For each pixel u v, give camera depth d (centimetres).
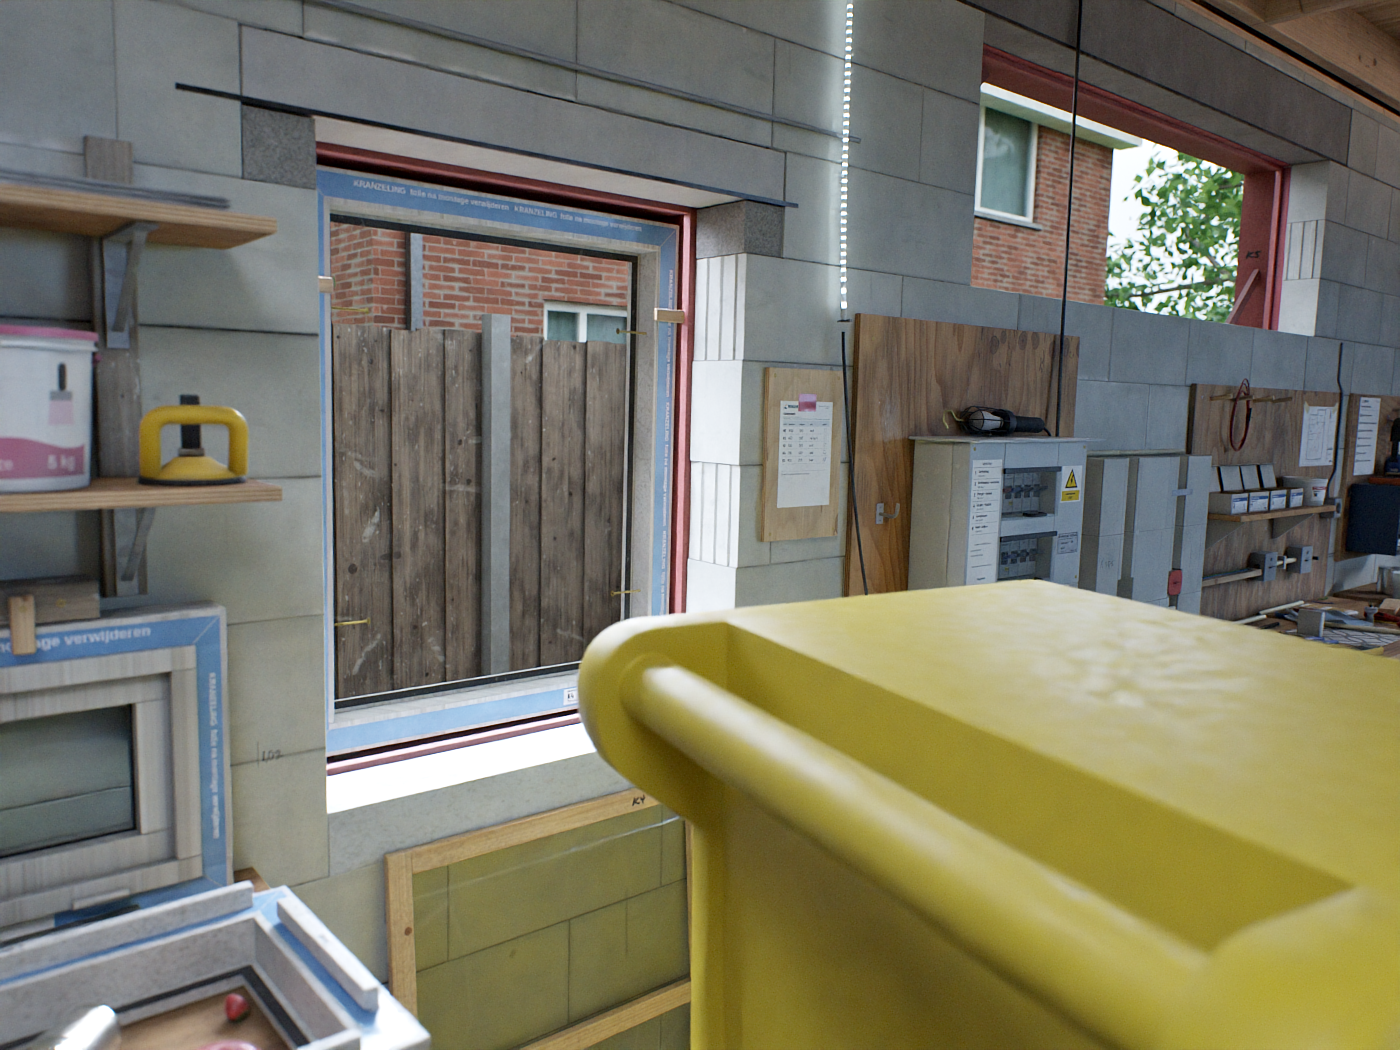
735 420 199.9
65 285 126.8
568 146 169.1
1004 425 242.3
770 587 208.7
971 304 240.6
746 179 193.8
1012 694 85.1
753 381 199.9
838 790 74.1
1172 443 308.6
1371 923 48.6
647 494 210.3
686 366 208.6
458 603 459.0
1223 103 307.2
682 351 209.2
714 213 201.3
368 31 146.8
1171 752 71.6
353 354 417.9
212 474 122.2
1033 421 249.6
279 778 149.7
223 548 141.6
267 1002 112.3
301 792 152.0
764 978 108.3
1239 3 294.9
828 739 95.3
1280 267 373.5
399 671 444.6
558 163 169.4
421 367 436.8
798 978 102.1
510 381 464.0
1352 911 49.7
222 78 135.5
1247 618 337.4
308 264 144.9
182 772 132.7
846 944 94.2
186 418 120.1
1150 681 89.3
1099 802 67.2
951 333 234.1
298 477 147.1
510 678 199.3
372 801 159.7
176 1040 108.1
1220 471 326.6
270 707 147.8
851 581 221.2
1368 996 43.2
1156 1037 49.0
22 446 107.4
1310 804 62.6
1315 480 343.9
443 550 454.0
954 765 79.7
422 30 151.7
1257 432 340.8
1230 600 340.9
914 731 83.9
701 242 204.8
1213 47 300.0
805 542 213.7
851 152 210.5
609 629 111.3
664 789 110.9
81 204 107.6
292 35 144.5
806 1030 101.2
